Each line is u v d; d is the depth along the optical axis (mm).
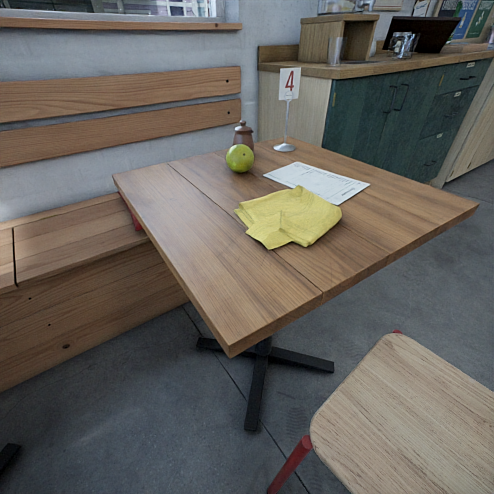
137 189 640
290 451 838
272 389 987
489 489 427
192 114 1281
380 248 449
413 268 1481
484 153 2323
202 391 986
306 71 1144
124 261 1012
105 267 980
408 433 483
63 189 1158
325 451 464
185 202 584
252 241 469
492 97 1827
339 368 1044
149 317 1231
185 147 1372
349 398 530
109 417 924
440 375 563
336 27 1172
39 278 843
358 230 489
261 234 466
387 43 1628
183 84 1192
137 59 1075
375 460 453
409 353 602
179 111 1241
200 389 992
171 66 1154
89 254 912
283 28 1347
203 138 1402
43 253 921
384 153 1535
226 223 515
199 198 597
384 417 503
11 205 1084
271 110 1411
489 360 1061
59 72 968
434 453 461
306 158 780
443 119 1728
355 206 558
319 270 408
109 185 1257
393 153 1591
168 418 917
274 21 1304
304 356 1044
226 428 891
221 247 457
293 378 1017
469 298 1307
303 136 1300
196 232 493
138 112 1160
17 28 868
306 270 408
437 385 547
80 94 1010
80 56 978
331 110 1131
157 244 478
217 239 475
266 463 816
